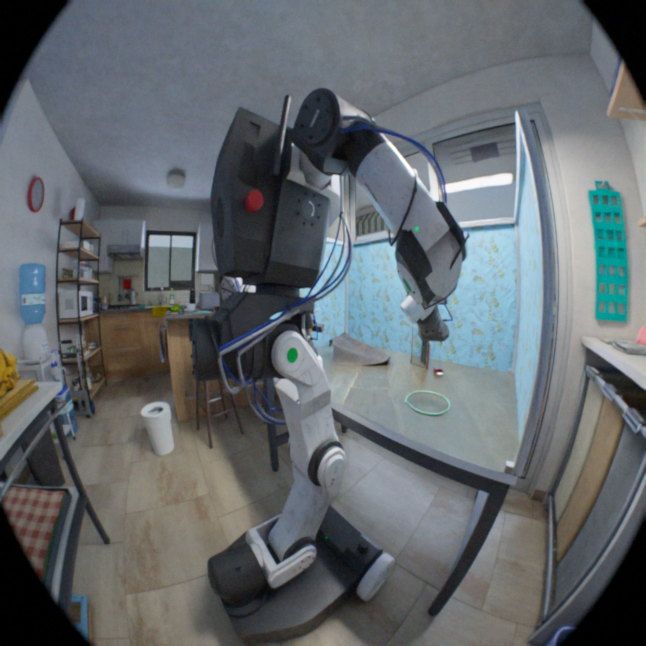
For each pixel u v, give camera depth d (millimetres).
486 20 401
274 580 397
